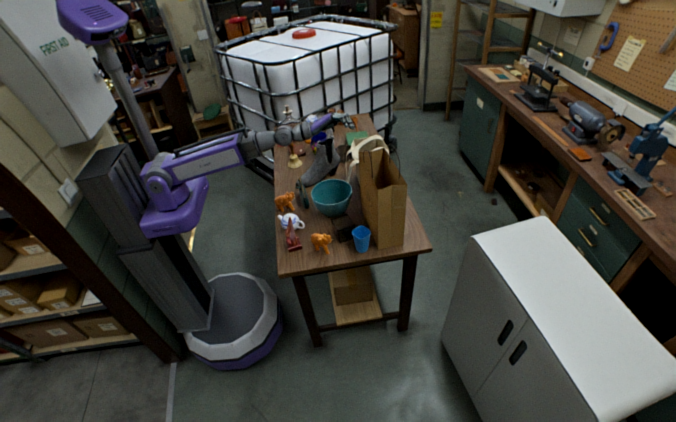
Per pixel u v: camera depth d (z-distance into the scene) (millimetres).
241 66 2298
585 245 1708
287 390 1829
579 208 1706
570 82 2179
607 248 1543
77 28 846
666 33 1510
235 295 1962
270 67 2086
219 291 1988
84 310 1657
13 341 1878
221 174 3244
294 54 2138
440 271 2306
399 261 2385
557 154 1816
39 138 1048
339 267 1421
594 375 901
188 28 2730
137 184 1261
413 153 3257
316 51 2056
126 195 1175
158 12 3563
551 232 1294
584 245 1716
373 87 2606
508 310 1184
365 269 1871
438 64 3446
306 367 1915
